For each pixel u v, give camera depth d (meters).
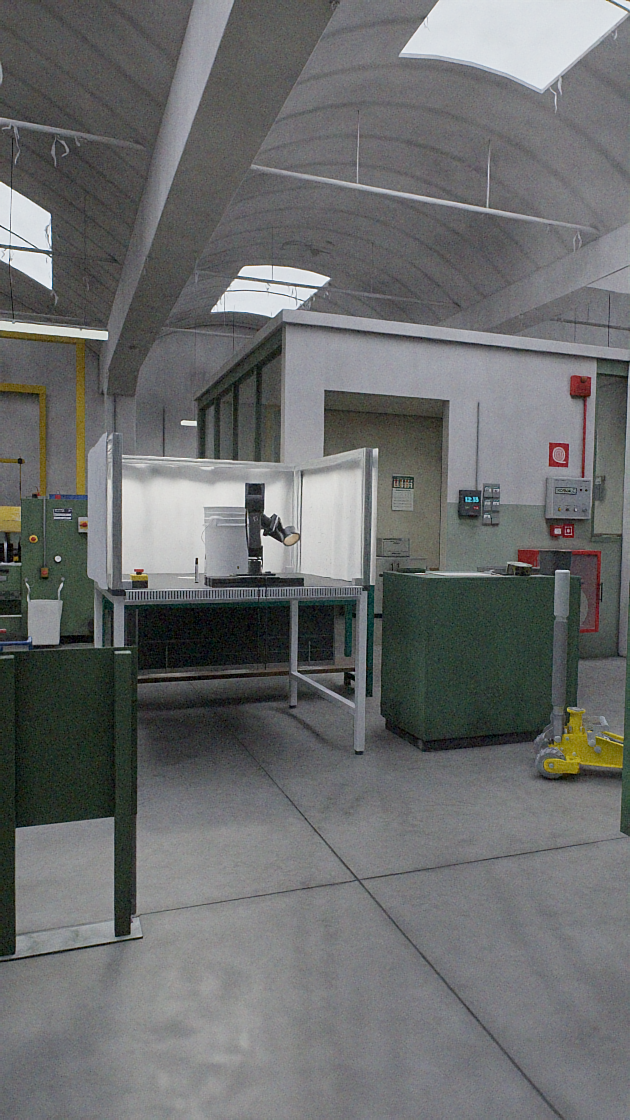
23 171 6.720
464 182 6.824
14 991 1.678
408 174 6.887
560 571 3.229
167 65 4.277
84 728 1.878
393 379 5.542
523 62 5.258
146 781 3.072
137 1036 1.536
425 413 9.199
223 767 3.266
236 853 2.406
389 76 5.333
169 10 3.869
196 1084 1.406
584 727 3.333
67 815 1.875
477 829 2.628
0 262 9.600
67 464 11.392
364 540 3.413
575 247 6.888
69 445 11.387
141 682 4.189
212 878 2.232
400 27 4.738
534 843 2.517
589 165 6.017
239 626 4.472
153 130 4.967
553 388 6.027
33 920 1.980
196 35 3.632
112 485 2.985
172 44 4.091
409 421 9.352
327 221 8.001
